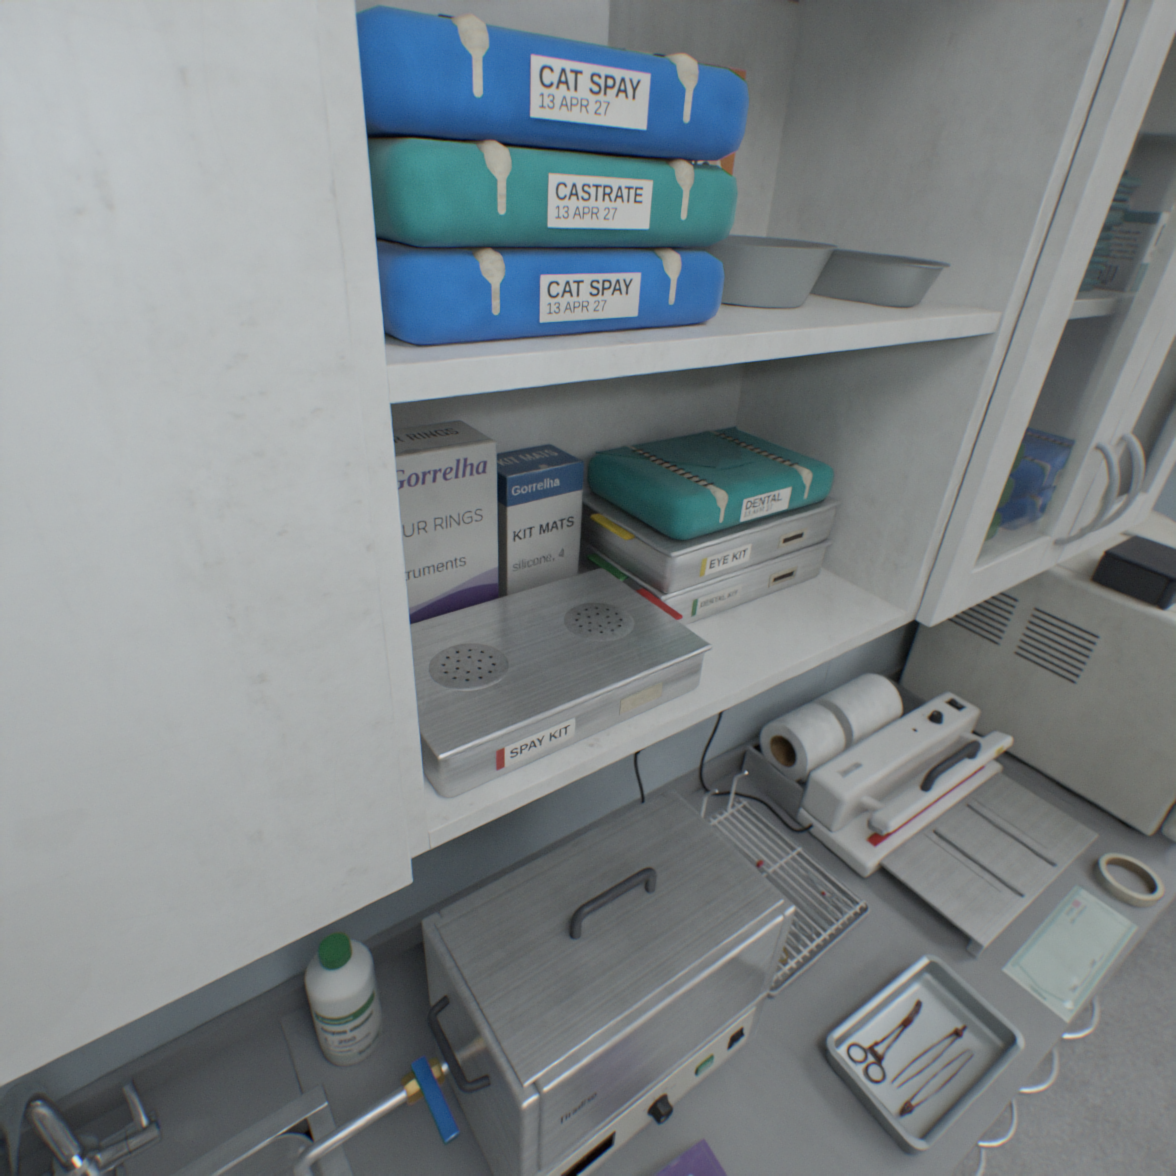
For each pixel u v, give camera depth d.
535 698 0.532
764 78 0.705
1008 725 1.372
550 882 0.773
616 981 0.681
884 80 0.649
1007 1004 0.964
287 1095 0.823
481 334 0.373
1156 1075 1.744
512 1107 0.609
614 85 0.352
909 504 0.735
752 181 0.753
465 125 0.327
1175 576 1.107
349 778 0.390
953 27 0.593
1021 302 0.621
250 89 0.234
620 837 0.831
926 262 0.622
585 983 0.677
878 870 1.145
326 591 0.332
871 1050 0.895
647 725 0.585
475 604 0.677
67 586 0.268
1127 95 0.537
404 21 0.296
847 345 0.513
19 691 0.274
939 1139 0.820
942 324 0.572
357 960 0.808
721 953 0.716
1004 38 0.565
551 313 0.387
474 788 0.514
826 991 0.966
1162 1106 1.684
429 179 0.319
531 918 0.734
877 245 0.694
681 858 0.810
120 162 0.223
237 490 0.288
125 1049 0.794
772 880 1.114
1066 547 0.923
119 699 0.298
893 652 1.550
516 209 0.350
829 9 0.674
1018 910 1.048
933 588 0.759
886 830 1.080
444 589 0.648
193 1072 0.838
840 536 0.817
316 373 0.286
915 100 0.632
